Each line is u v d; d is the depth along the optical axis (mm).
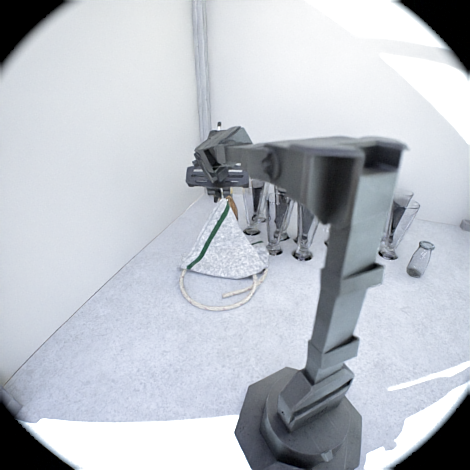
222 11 827
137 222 779
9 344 432
